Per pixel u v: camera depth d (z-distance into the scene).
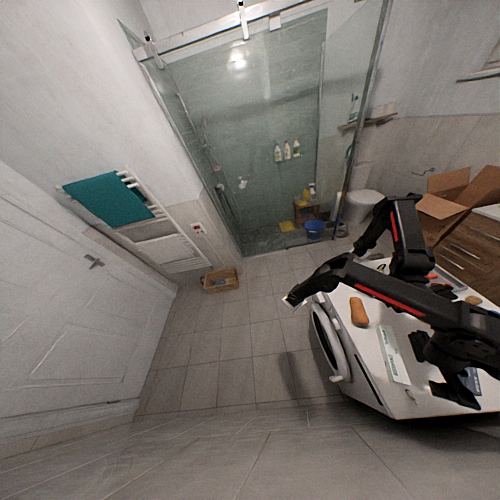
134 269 1.480
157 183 1.032
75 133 0.801
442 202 1.227
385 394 0.451
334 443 0.434
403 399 0.437
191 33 0.754
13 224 0.844
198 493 0.300
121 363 1.176
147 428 0.876
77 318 0.997
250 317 1.533
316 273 0.403
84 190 0.932
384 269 0.703
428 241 1.447
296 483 0.294
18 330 0.771
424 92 1.468
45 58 0.619
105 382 1.050
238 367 1.242
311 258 1.934
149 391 1.253
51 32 0.576
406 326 0.562
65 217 1.077
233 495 0.283
